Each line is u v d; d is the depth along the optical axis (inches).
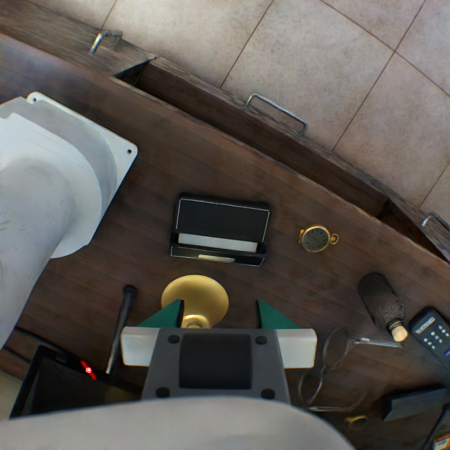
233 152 16.67
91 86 15.16
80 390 16.73
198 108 26.80
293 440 2.62
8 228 9.50
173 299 18.96
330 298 20.07
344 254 19.01
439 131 38.44
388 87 36.42
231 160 16.82
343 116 37.61
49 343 20.41
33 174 11.95
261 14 33.21
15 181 11.11
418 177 40.61
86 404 16.27
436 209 42.35
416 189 41.21
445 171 40.41
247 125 27.58
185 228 17.51
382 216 30.25
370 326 21.06
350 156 39.39
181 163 16.77
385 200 30.45
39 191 11.50
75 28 24.43
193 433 2.61
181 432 2.62
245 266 19.02
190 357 6.91
